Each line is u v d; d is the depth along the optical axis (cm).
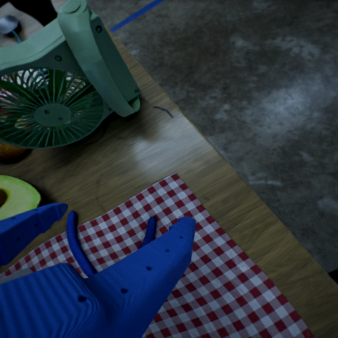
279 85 94.4
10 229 6.9
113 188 20.3
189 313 16.2
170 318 16.4
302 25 99.1
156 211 18.7
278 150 87.7
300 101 90.6
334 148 83.1
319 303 14.6
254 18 105.9
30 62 12.1
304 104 89.9
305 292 14.9
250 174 87.9
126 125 21.7
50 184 22.0
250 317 15.2
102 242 19.1
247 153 90.3
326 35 95.2
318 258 75.5
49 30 12.6
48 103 15.6
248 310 15.3
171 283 5.6
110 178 20.6
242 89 98.0
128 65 23.6
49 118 16.9
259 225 16.6
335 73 90.1
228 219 17.2
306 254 15.5
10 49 12.5
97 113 21.4
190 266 17.0
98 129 22.4
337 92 88.0
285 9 103.2
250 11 107.5
